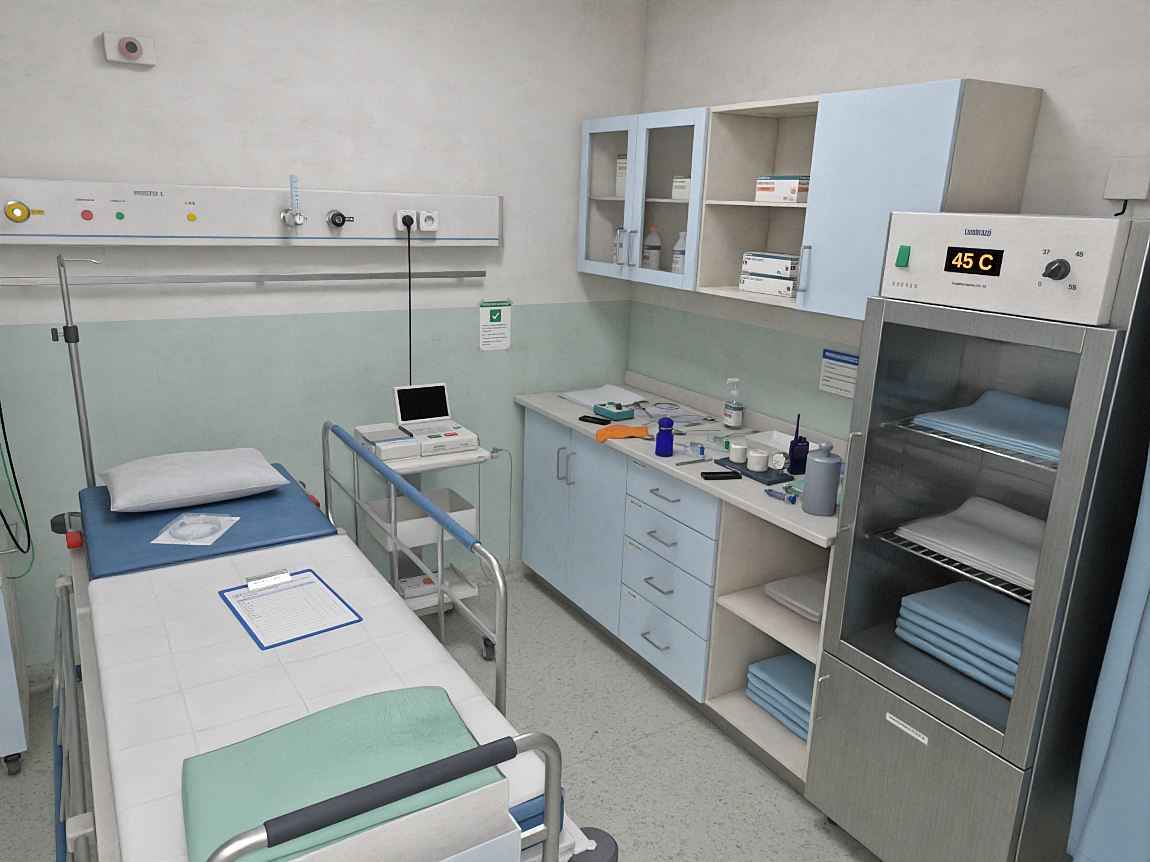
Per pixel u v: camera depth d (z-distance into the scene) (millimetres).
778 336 3173
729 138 2937
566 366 3858
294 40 2926
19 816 2434
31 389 2779
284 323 3145
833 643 2301
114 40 2626
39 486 2862
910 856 2168
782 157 3042
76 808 1478
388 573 3643
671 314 3707
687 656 2904
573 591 3539
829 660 2321
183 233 2818
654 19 3577
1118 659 1770
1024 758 1867
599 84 3584
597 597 3376
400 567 3371
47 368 2788
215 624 1869
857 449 2151
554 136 3534
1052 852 2056
